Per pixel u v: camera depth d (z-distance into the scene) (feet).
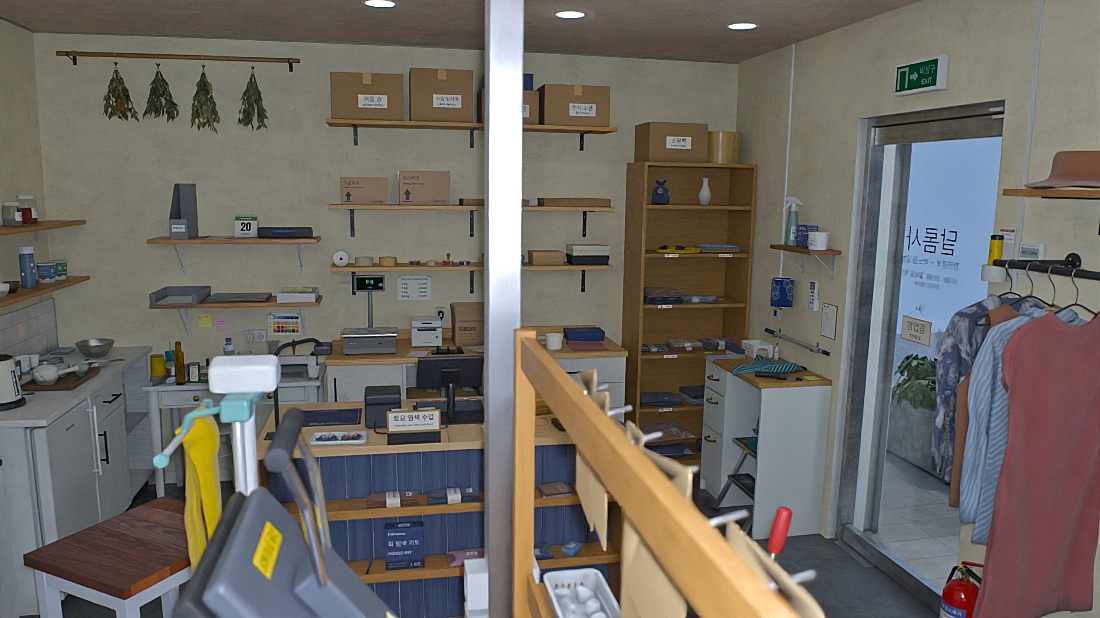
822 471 13.450
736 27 12.849
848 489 13.221
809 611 1.660
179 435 4.220
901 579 11.765
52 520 10.505
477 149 15.655
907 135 11.471
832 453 13.228
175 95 14.340
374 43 14.891
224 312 15.144
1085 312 8.253
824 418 13.287
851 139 12.509
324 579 3.156
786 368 13.671
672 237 16.739
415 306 15.903
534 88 15.694
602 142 16.161
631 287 16.162
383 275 15.167
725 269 17.113
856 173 12.443
